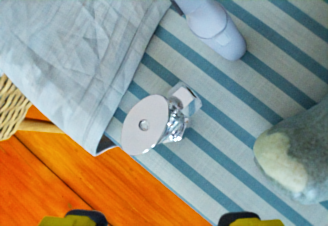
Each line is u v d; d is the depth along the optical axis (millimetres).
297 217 286
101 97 313
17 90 725
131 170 1231
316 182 239
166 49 312
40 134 1312
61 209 1292
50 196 1303
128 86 313
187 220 1187
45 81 331
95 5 324
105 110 312
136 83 318
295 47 287
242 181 297
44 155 1308
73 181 1281
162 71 312
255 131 295
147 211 1218
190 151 307
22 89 354
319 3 283
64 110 326
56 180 1297
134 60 312
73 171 1281
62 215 1291
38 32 335
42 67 332
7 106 727
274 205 291
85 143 330
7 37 341
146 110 239
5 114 738
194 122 306
